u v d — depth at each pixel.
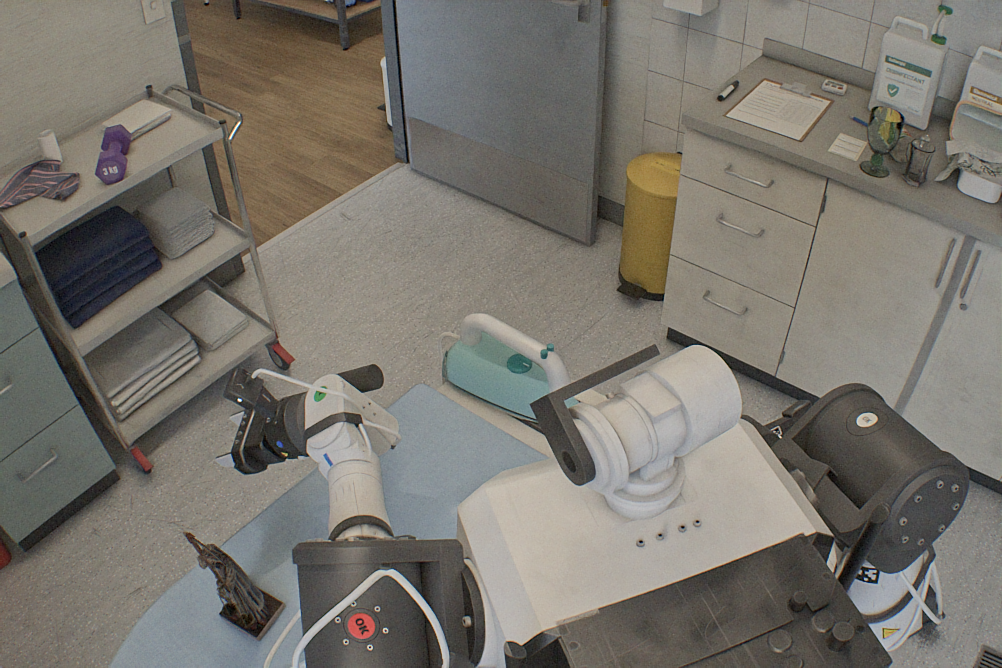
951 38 1.972
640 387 0.507
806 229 2.013
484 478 1.175
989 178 1.722
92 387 1.887
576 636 0.464
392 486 1.159
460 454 1.212
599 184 3.144
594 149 2.782
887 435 0.584
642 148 2.915
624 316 2.749
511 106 2.922
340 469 0.881
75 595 1.768
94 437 1.906
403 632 0.484
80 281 1.889
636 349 2.619
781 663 0.440
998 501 2.047
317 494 1.140
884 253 1.893
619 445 0.471
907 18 2.030
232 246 2.210
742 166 2.041
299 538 1.074
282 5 4.821
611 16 2.686
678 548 0.520
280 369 2.523
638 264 2.755
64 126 2.054
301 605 0.495
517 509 0.553
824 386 2.238
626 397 0.503
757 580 0.494
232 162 2.043
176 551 1.933
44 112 1.974
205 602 0.971
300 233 3.132
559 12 2.555
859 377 2.138
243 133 3.828
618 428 0.482
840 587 0.484
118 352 2.179
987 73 1.805
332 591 0.480
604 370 0.500
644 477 0.521
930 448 0.557
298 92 4.194
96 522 1.977
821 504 0.579
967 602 1.784
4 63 1.795
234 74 4.438
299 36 4.890
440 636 0.483
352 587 0.481
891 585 0.636
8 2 1.726
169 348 2.210
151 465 2.072
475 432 1.248
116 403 2.074
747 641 0.456
